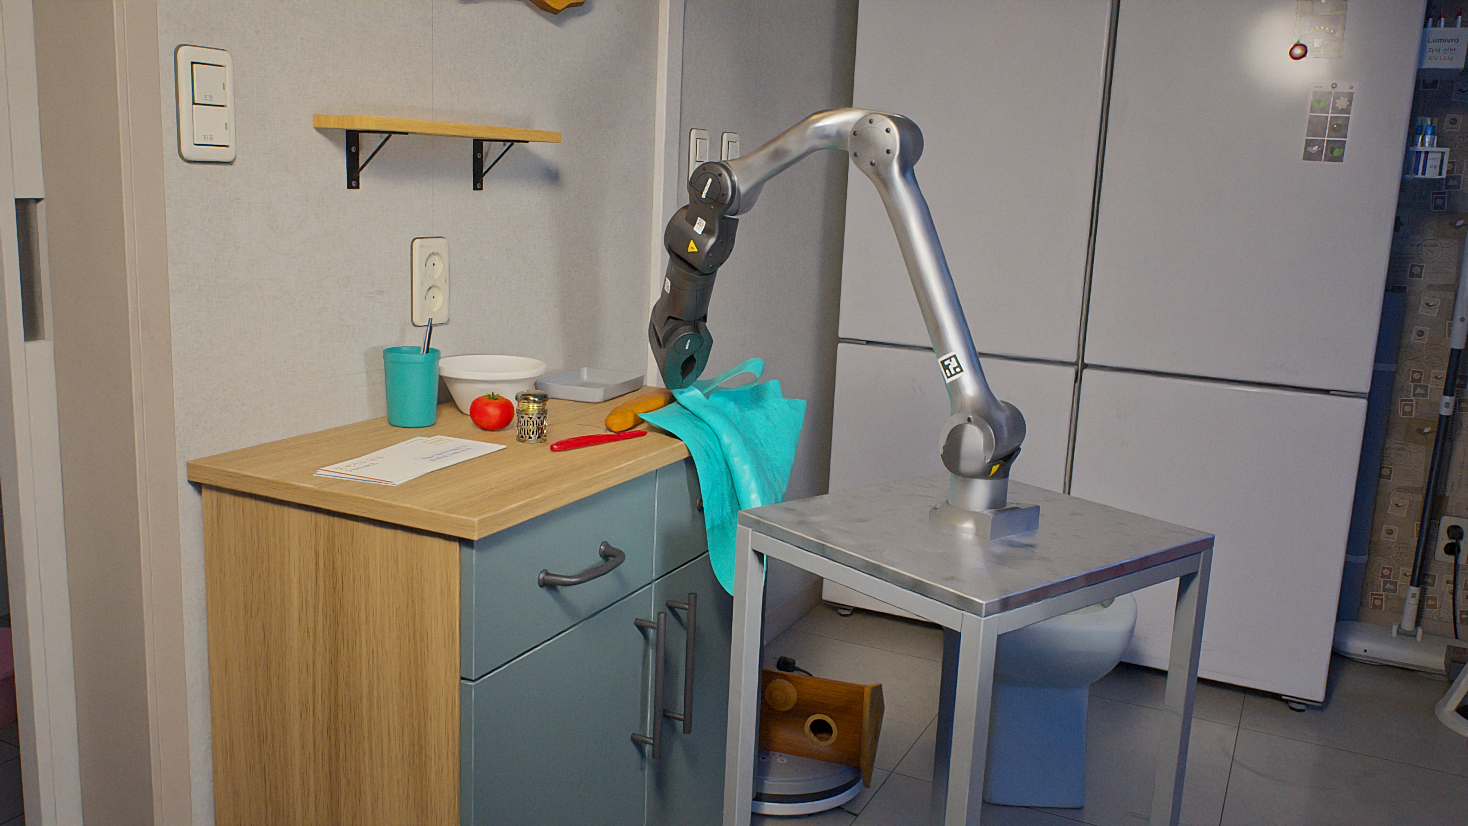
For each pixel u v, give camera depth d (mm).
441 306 1768
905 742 2556
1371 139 2523
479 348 1876
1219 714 2764
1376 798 2409
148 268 1328
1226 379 2782
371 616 1327
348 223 1594
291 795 1427
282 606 1386
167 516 1391
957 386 1371
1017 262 2881
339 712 1371
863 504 1461
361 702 1354
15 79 1313
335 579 1343
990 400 1367
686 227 1525
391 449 1489
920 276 1376
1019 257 2878
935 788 1741
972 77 2861
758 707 2003
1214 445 2751
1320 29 2533
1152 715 2743
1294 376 2656
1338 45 2523
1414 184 3093
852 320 3086
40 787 1447
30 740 1440
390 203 1660
